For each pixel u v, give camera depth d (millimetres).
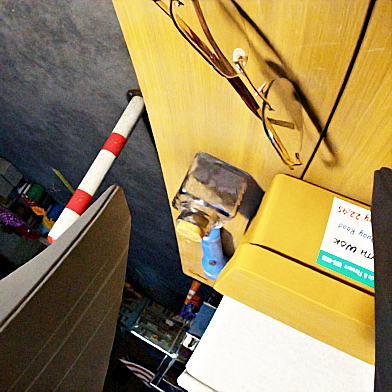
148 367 7313
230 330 382
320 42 118
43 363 55
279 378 312
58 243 67
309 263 172
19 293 56
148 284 10465
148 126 1804
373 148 137
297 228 187
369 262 151
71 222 1400
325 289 155
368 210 166
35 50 1827
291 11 117
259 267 183
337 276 158
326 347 300
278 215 198
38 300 56
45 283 57
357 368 263
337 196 182
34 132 3197
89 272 68
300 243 181
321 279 159
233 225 354
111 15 1228
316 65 129
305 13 113
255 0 126
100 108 1973
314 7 108
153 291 12011
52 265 61
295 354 318
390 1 81
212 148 254
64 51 1663
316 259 171
